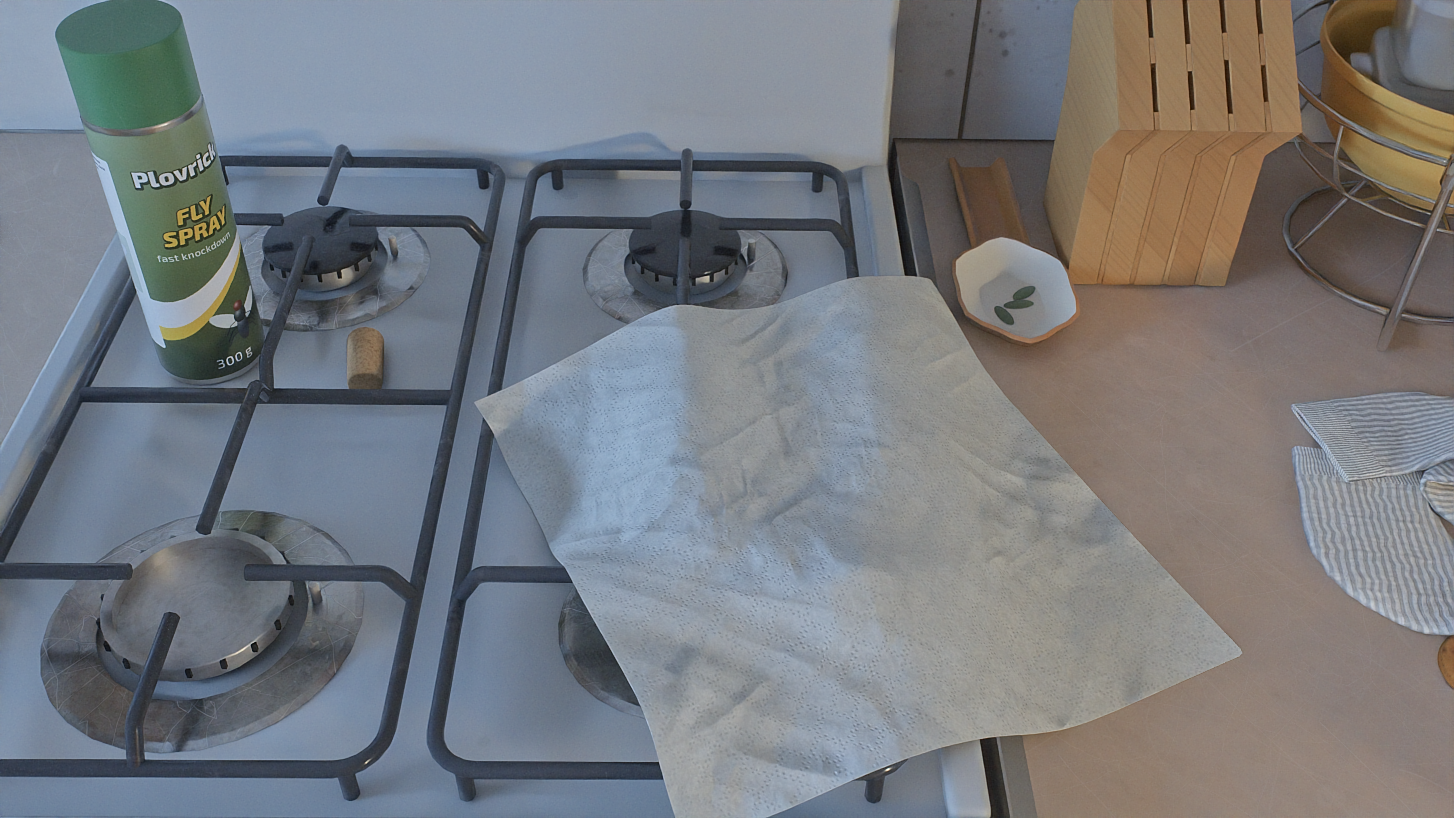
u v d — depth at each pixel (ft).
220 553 2.517
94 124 2.516
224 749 2.264
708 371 2.763
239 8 3.263
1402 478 2.821
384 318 3.076
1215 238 3.206
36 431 2.746
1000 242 3.326
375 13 3.272
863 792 2.223
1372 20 3.317
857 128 3.439
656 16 3.280
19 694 2.336
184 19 3.277
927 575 2.457
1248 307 3.247
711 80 3.370
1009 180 3.535
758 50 3.328
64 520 2.624
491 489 2.699
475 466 2.636
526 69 3.352
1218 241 3.211
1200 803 2.285
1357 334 3.180
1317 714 2.417
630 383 2.765
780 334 2.943
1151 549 2.691
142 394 2.769
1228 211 3.158
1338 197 3.586
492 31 3.298
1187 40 2.933
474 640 2.432
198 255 2.711
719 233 3.178
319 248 3.110
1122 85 2.887
